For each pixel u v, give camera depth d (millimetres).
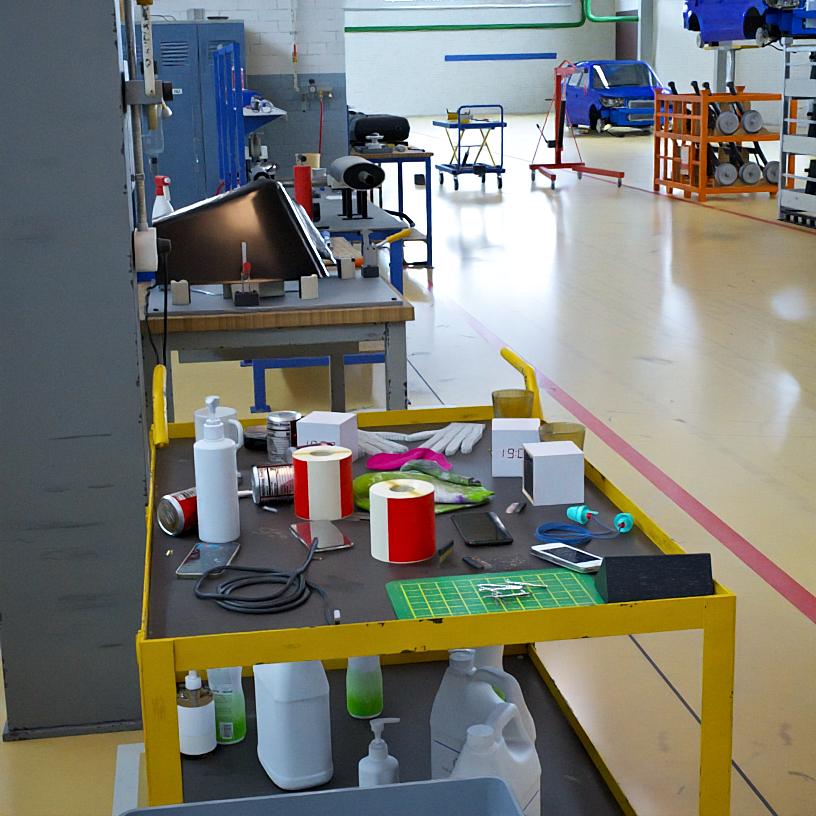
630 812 2523
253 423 3047
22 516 3256
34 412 3209
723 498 5083
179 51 9337
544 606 2033
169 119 9416
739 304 9073
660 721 3382
